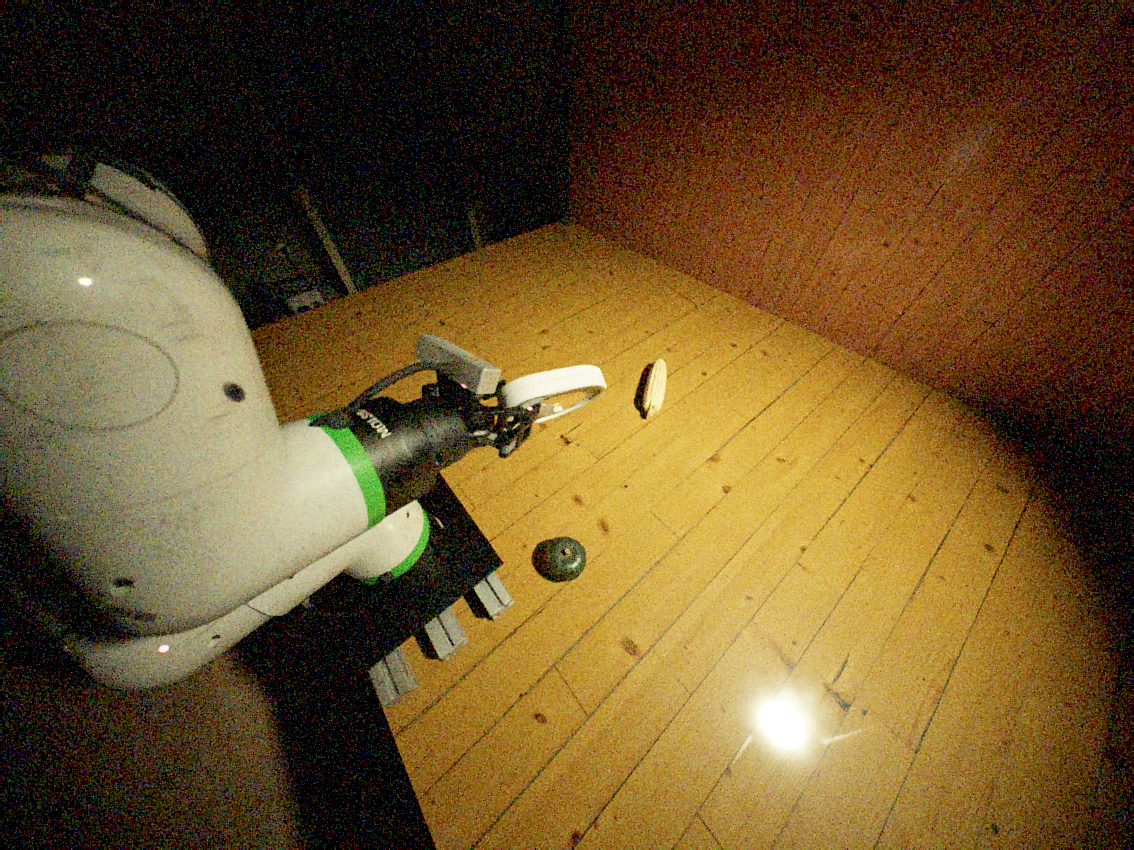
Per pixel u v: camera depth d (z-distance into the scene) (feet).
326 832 3.130
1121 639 1.748
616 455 2.505
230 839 3.120
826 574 1.968
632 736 1.559
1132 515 2.144
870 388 2.862
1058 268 2.109
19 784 3.379
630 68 3.403
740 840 1.363
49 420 0.427
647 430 2.641
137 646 1.038
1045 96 1.873
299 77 5.756
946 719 1.573
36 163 0.502
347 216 7.237
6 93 5.221
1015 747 1.512
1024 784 1.443
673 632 1.806
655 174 3.746
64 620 0.998
